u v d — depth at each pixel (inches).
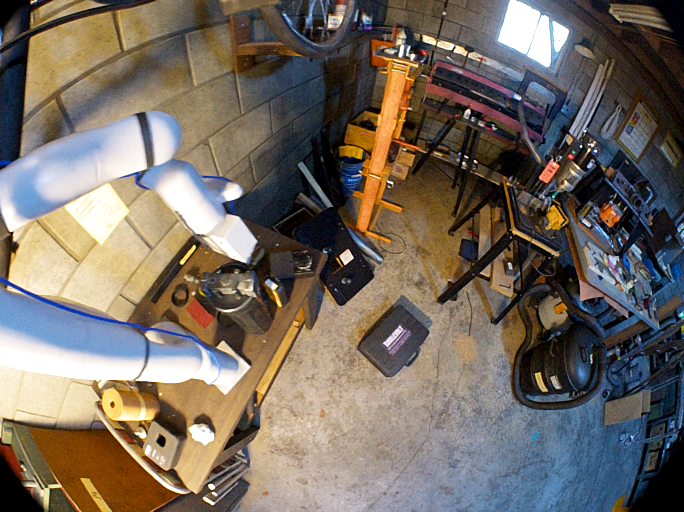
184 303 26.12
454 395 47.27
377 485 33.59
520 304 59.68
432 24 61.77
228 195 14.23
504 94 61.69
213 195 13.22
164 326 12.92
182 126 23.34
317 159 65.52
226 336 24.83
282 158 51.34
